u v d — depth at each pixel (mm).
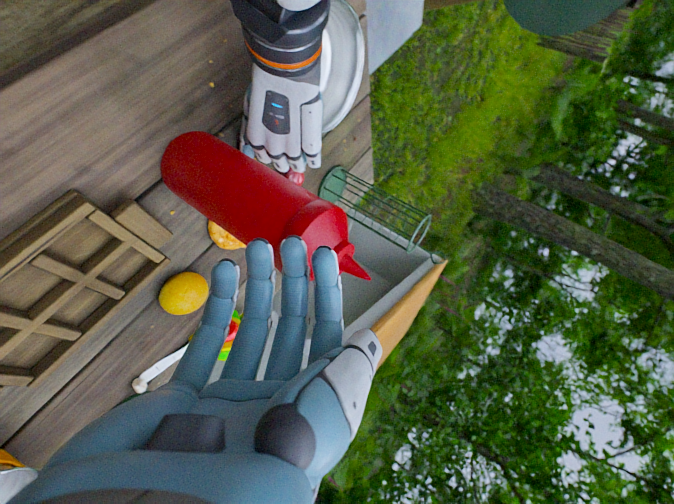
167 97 274
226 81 311
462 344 14571
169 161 292
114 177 273
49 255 247
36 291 262
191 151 287
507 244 9631
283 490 63
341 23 352
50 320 277
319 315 164
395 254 1908
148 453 68
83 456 68
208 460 66
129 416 83
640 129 17874
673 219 14949
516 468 4035
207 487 58
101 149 254
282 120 288
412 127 2600
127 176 281
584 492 4383
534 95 6433
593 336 19242
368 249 1999
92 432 75
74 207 243
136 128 267
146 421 84
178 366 132
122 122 256
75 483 57
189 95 288
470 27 2502
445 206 5288
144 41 240
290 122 289
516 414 4285
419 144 2882
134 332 382
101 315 311
